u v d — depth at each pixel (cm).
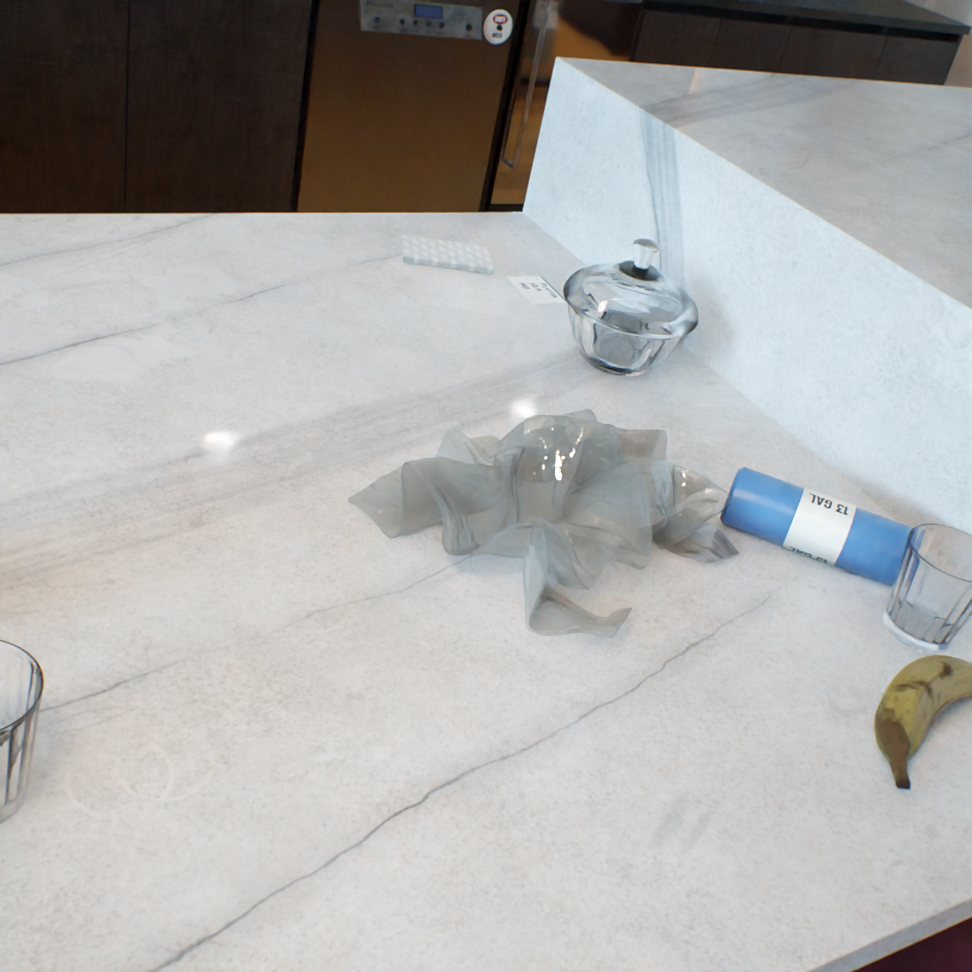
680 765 80.9
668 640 92.2
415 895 67.9
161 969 61.0
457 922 66.9
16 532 87.6
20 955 60.1
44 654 77.9
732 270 131.2
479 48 330.9
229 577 88.1
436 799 74.1
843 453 120.0
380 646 85.1
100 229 134.9
